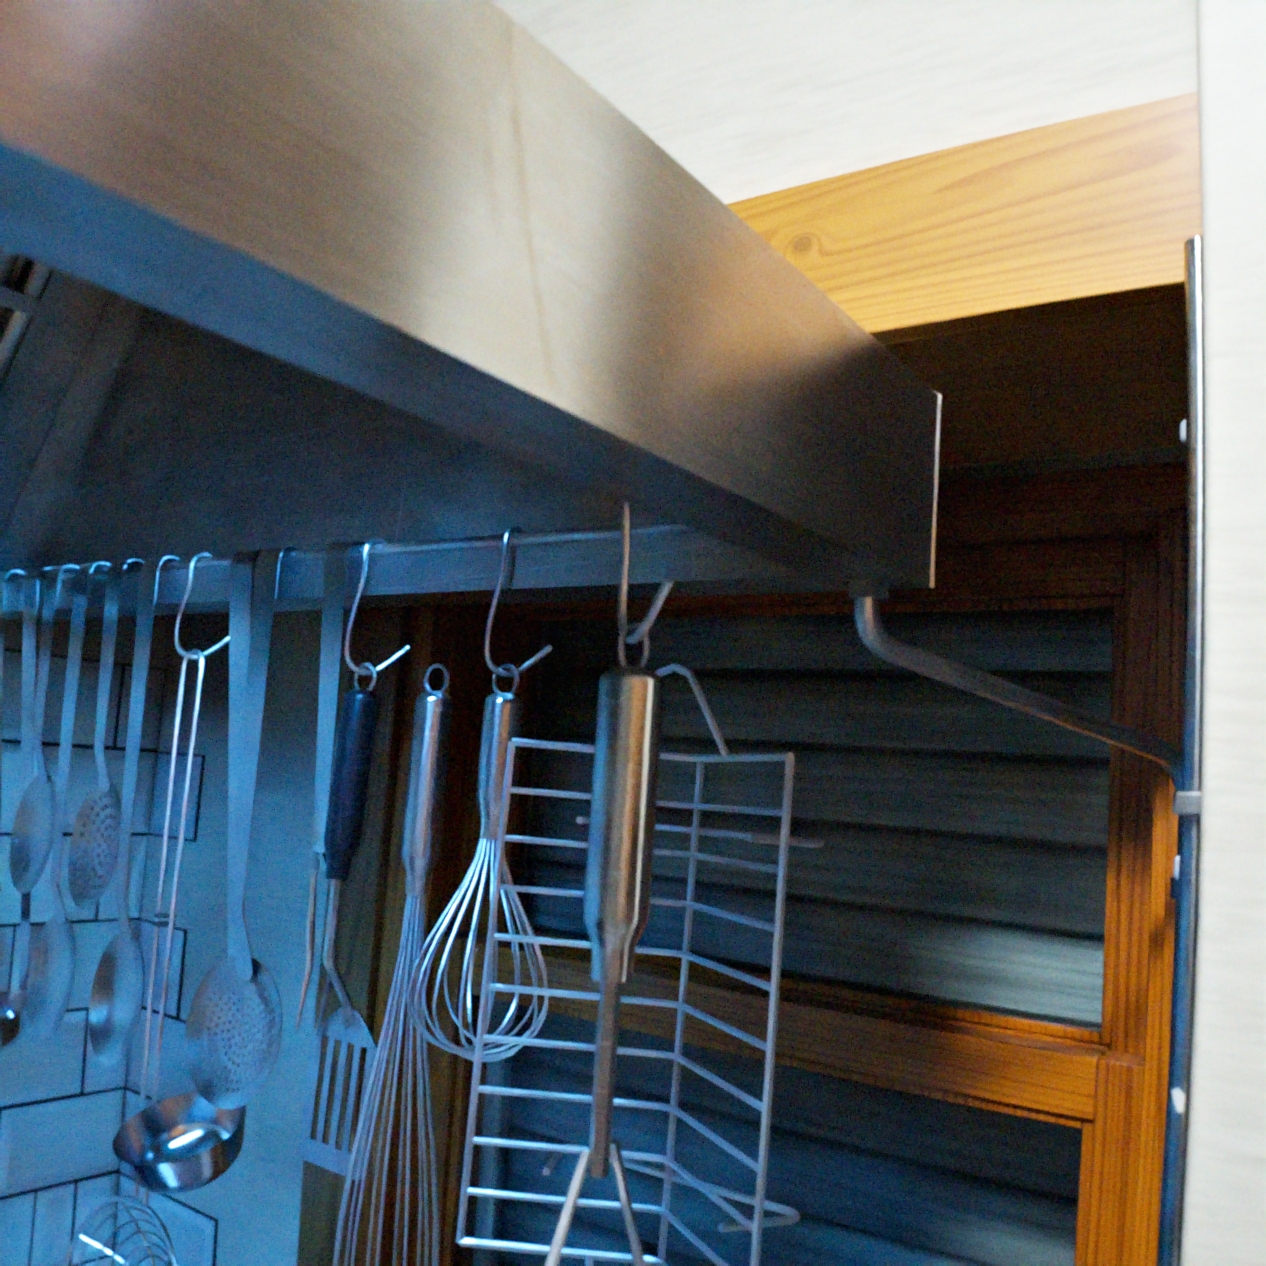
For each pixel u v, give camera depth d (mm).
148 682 1396
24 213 221
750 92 682
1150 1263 717
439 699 687
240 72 234
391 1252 1105
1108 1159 773
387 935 1139
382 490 814
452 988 1127
